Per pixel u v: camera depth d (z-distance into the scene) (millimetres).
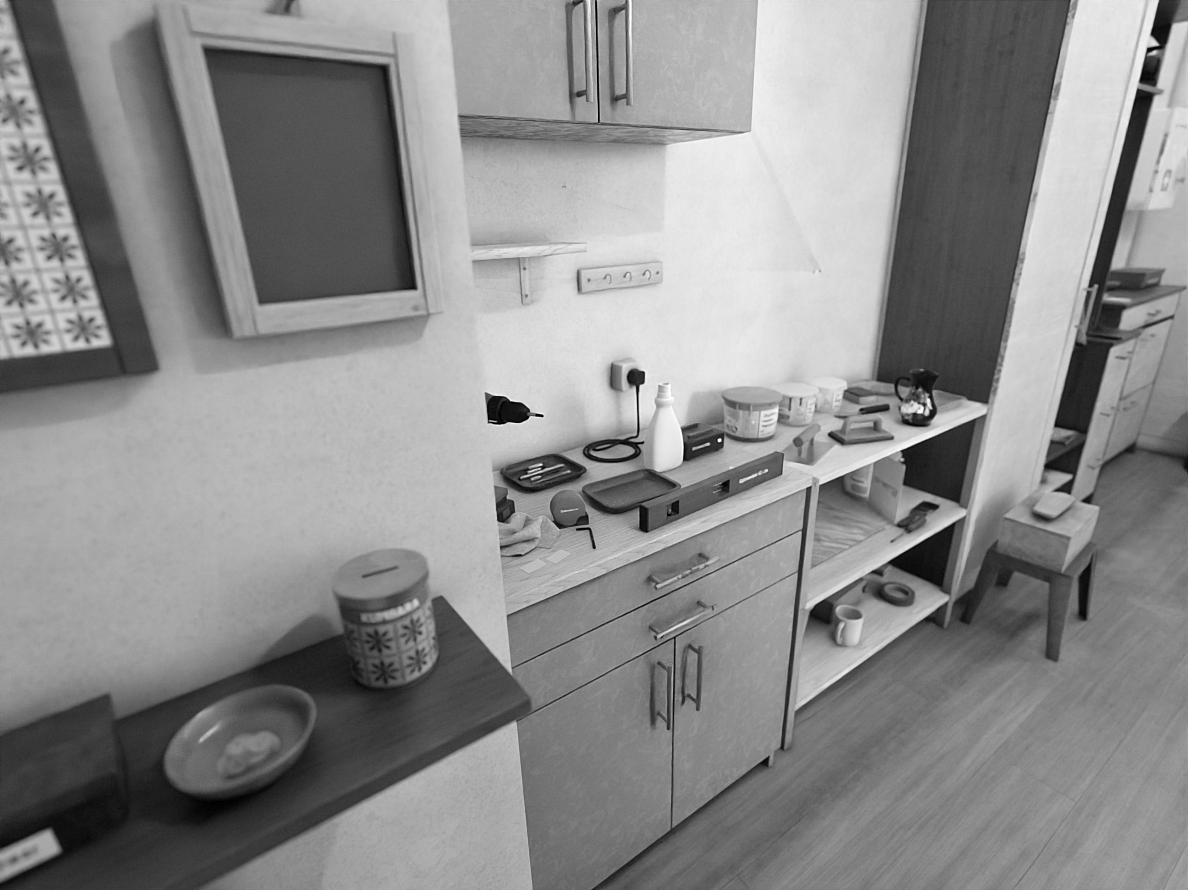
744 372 1871
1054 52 1655
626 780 1282
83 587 529
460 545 740
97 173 445
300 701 551
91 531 522
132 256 488
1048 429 2334
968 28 1799
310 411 598
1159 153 2963
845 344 2141
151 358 494
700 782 1457
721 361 1798
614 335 1544
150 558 553
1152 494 3132
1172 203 3226
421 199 582
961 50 1826
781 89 1646
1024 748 1718
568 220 1381
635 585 1133
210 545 579
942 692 1921
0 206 424
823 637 1965
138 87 464
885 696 1913
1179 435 3550
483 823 891
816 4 1637
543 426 1494
